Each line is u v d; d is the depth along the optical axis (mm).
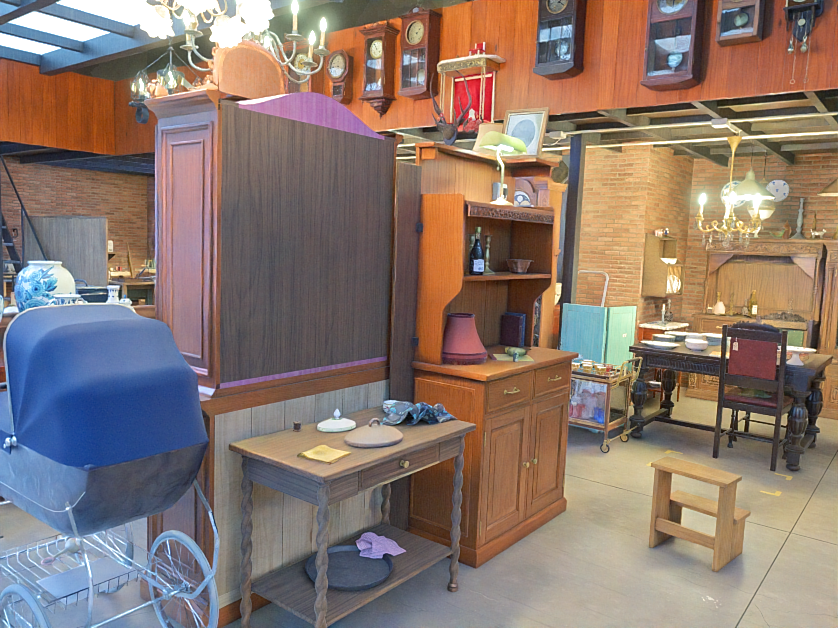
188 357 2553
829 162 6597
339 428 2661
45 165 10247
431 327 3224
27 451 2047
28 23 6324
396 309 3153
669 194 6848
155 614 2655
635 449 5122
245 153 2462
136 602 2735
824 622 2789
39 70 7475
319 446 2425
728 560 3284
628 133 5869
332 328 2905
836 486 4466
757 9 3724
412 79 5358
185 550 2593
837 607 2913
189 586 2439
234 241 2462
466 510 3161
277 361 2679
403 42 5231
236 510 2577
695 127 5527
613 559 3283
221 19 2447
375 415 2942
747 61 3882
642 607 2850
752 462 4914
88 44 6780
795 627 2743
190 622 2544
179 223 2536
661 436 5513
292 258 2689
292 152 2636
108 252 7310
